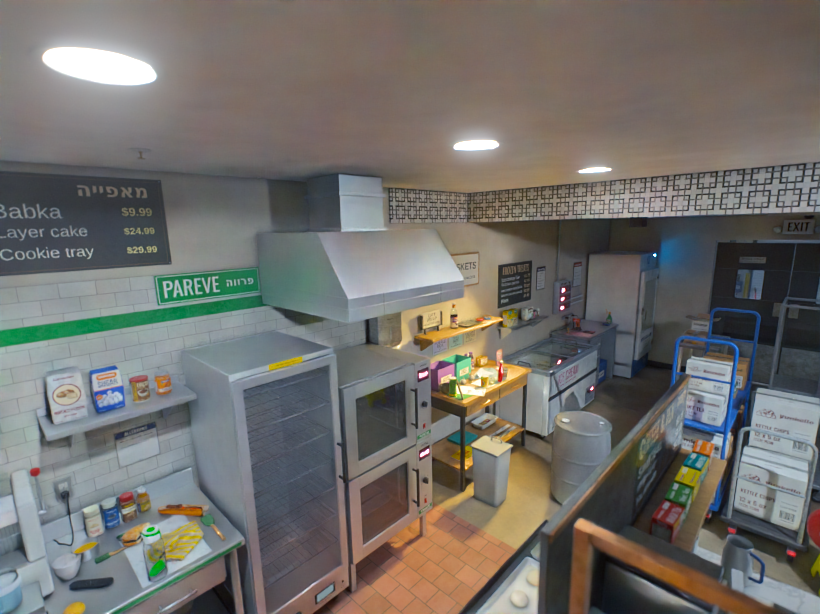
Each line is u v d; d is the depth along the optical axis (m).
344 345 3.418
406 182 3.184
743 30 0.757
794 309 5.927
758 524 3.150
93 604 1.781
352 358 3.122
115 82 0.939
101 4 0.624
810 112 1.352
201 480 2.616
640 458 1.456
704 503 1.604
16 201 1.937
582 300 6.814
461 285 2.879
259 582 2.276
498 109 1.237
